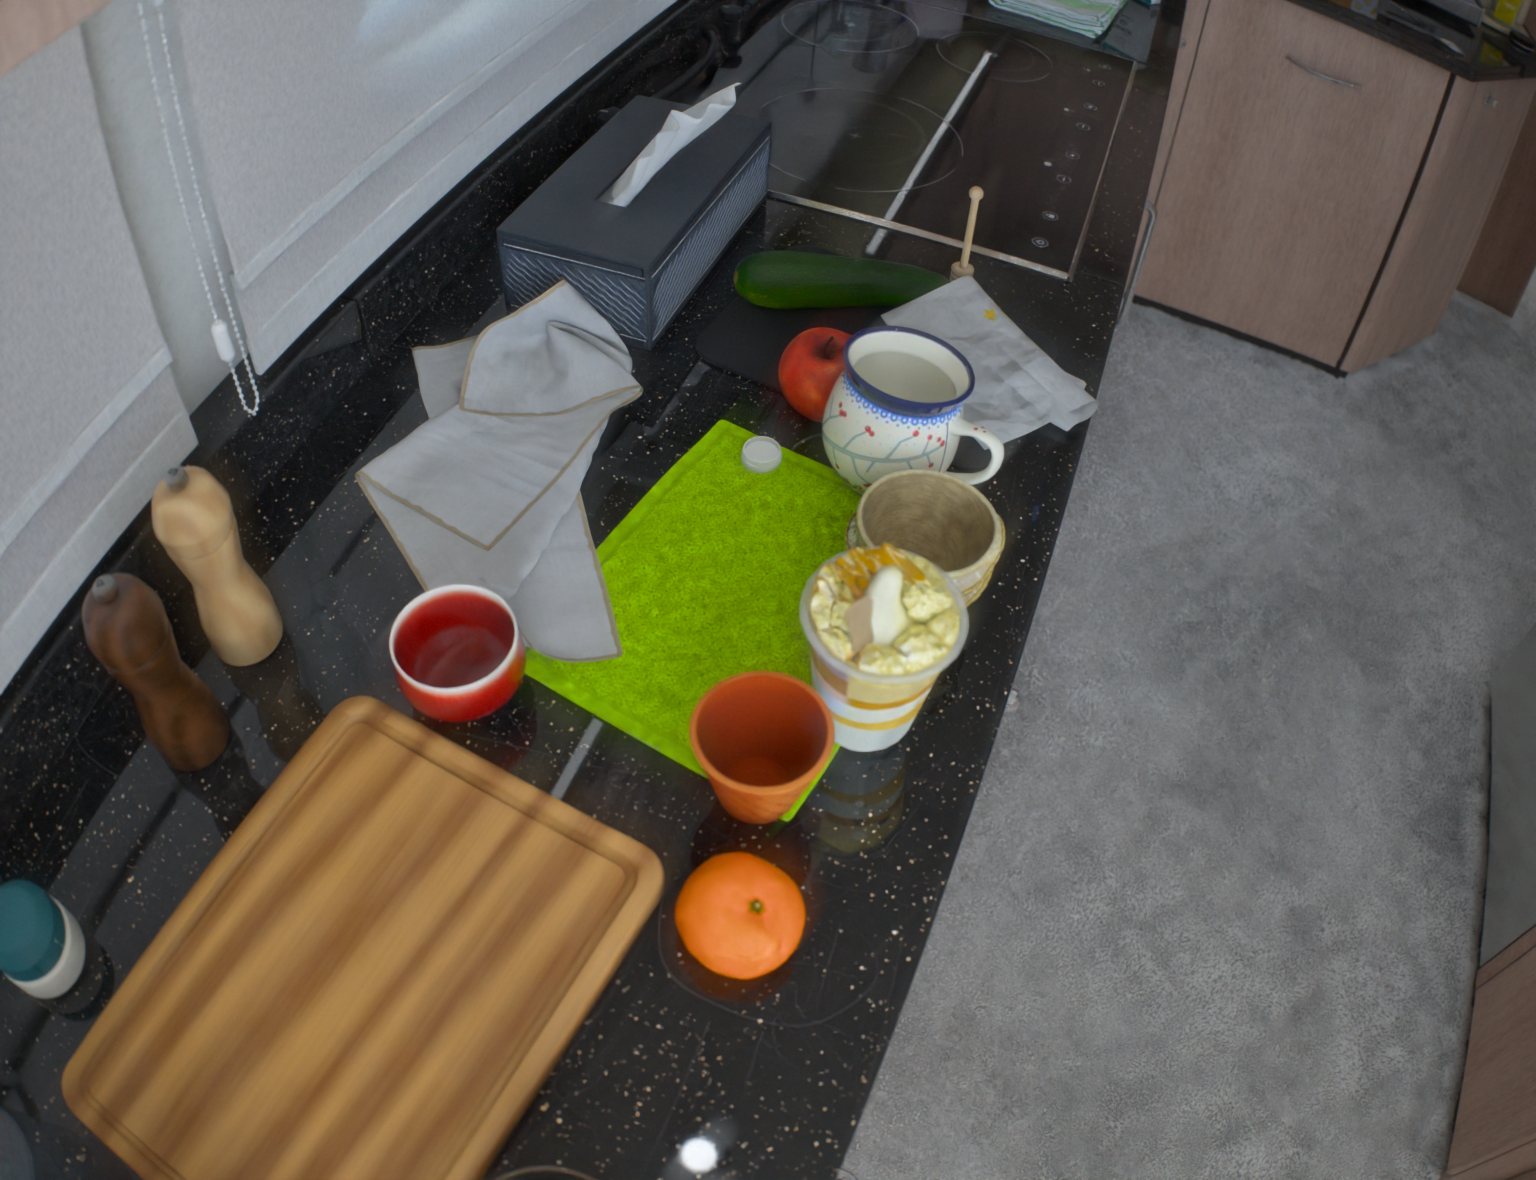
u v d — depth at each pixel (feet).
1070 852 5.441
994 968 5.061
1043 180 3.727
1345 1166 4.383
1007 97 4.113
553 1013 1.918
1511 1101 3.871
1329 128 6.363
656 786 2.273
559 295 2.913
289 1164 1.686
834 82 4.088
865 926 2.110
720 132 3.286
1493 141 6.339
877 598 2.024
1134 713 5.957
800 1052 1.953
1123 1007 4.945
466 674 2.374
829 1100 1.899
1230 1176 4.406
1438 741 5.902
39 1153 1.643
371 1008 1.889
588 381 2.896
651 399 2.955
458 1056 1.850
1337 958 5.072
